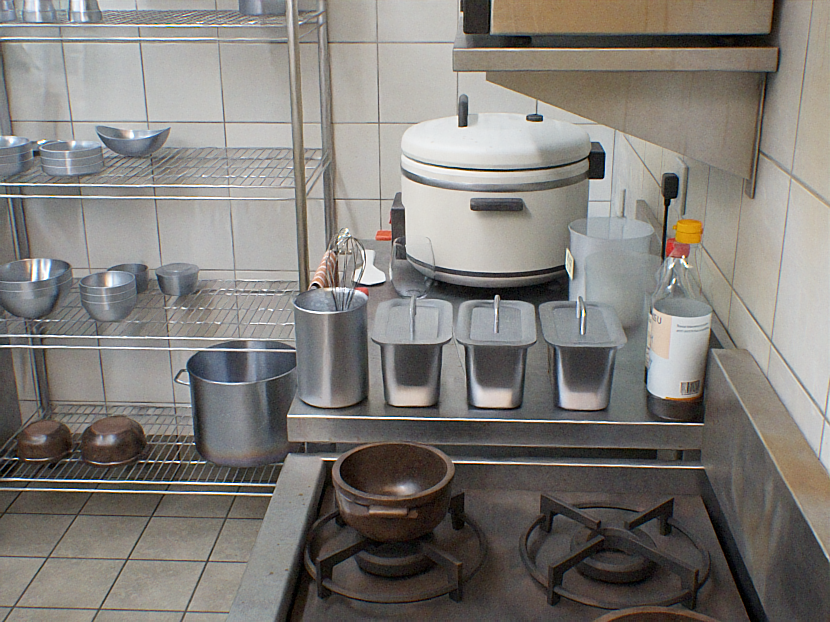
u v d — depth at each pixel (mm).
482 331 1405
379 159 2675
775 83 1220
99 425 2638
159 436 2982
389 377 1390
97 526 2710
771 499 1039
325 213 2700
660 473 1355
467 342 1357
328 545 1253
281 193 2721
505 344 1350
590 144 1866
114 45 2615
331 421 1385
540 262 1818
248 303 2832
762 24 1195
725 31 1200
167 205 2750
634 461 1364
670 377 1343
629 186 2361
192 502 2820
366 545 1179
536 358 1566
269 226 2754
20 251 2783
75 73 2645
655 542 1255
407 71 2595
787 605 984
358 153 2673
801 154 1118
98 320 2484
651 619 918
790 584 975
